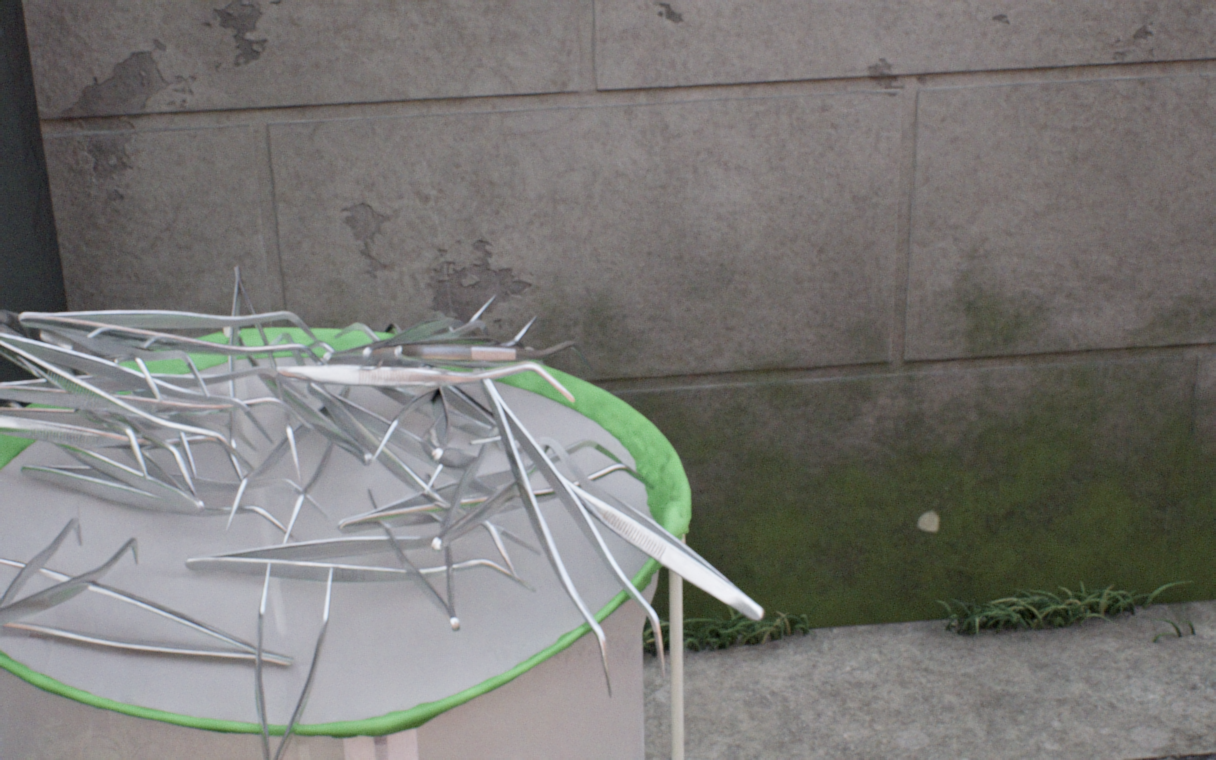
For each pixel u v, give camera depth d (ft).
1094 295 5.244
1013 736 5.177
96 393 3.218
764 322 5.197
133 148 4.849
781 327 5.207
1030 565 5.581
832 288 5.172
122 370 3.270
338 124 4.870
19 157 4.558
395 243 5.014
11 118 4.518
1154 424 5.427
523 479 2.991
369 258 5.025
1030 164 5.071
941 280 5.187
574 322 5.149
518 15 4.793
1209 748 5.118
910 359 5.277
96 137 4.829
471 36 4.805
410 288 5.070
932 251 5.150
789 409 5.310
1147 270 5.227
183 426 3.210
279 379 3.388
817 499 5.430
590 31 4.835
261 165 4.906
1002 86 4.977
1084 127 5.041
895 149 5.024
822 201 5.067
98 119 4.821
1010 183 5.088
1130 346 5.318
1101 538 5.564
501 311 5.118
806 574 5.529
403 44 4.799
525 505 2.992
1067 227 5.155
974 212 5.114
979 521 5.505
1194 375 5.385
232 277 5.013
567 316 5.141
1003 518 5.508
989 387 5.334
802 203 5.064
